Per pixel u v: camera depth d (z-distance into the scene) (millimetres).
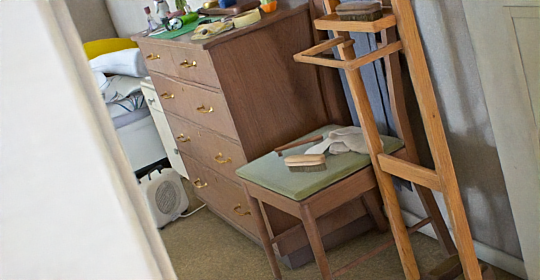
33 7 221
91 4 5802
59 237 236
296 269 2646
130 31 5450
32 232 232
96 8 5822
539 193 1682
